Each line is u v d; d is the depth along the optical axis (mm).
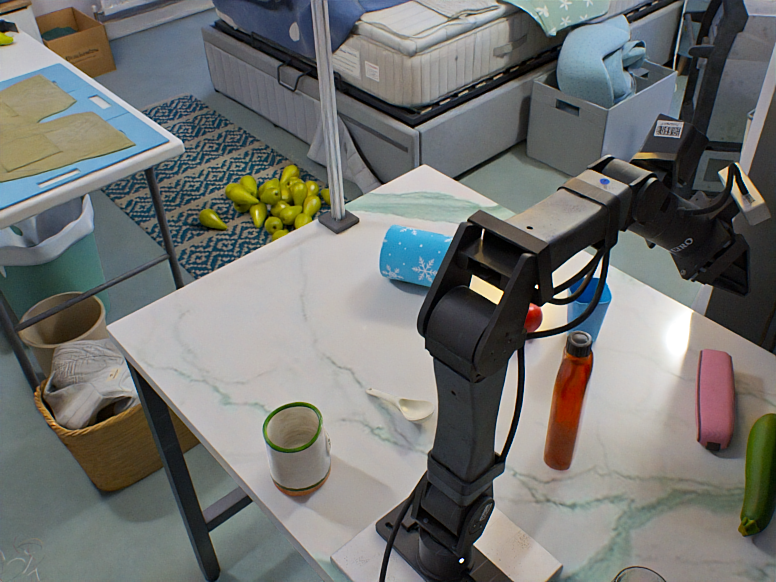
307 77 3180
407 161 2888
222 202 3079
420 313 736
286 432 1090
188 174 3246
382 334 1303
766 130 1176
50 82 2233
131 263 2800
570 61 2893
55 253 2263
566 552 987
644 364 1232
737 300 1502
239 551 1907
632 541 996
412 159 2864
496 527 1002
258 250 1492
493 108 3045
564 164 3137
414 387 1210
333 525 1028
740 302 1523
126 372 1954
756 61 2415
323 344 1289
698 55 2445
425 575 944
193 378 1240
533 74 3136
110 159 1901
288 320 1337
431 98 2849
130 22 4409
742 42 2399
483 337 694
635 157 879
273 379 1233
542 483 1068
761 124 1158
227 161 3317
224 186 3168
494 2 2886
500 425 1147
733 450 1099
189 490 1626
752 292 1548
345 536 1015
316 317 1341
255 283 1416
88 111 2099
